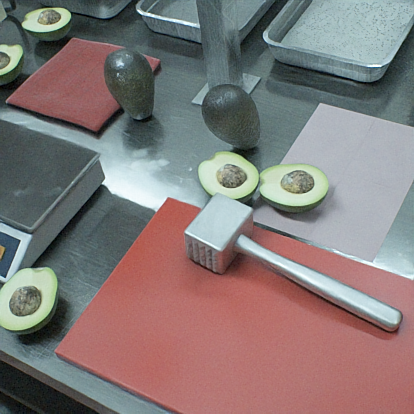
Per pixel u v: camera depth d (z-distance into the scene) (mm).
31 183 836
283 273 735
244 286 753
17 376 1115
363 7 1049
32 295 741
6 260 802
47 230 823
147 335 727
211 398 671
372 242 789
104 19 1168
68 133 983
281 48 994
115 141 959
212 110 844
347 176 861
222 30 887
